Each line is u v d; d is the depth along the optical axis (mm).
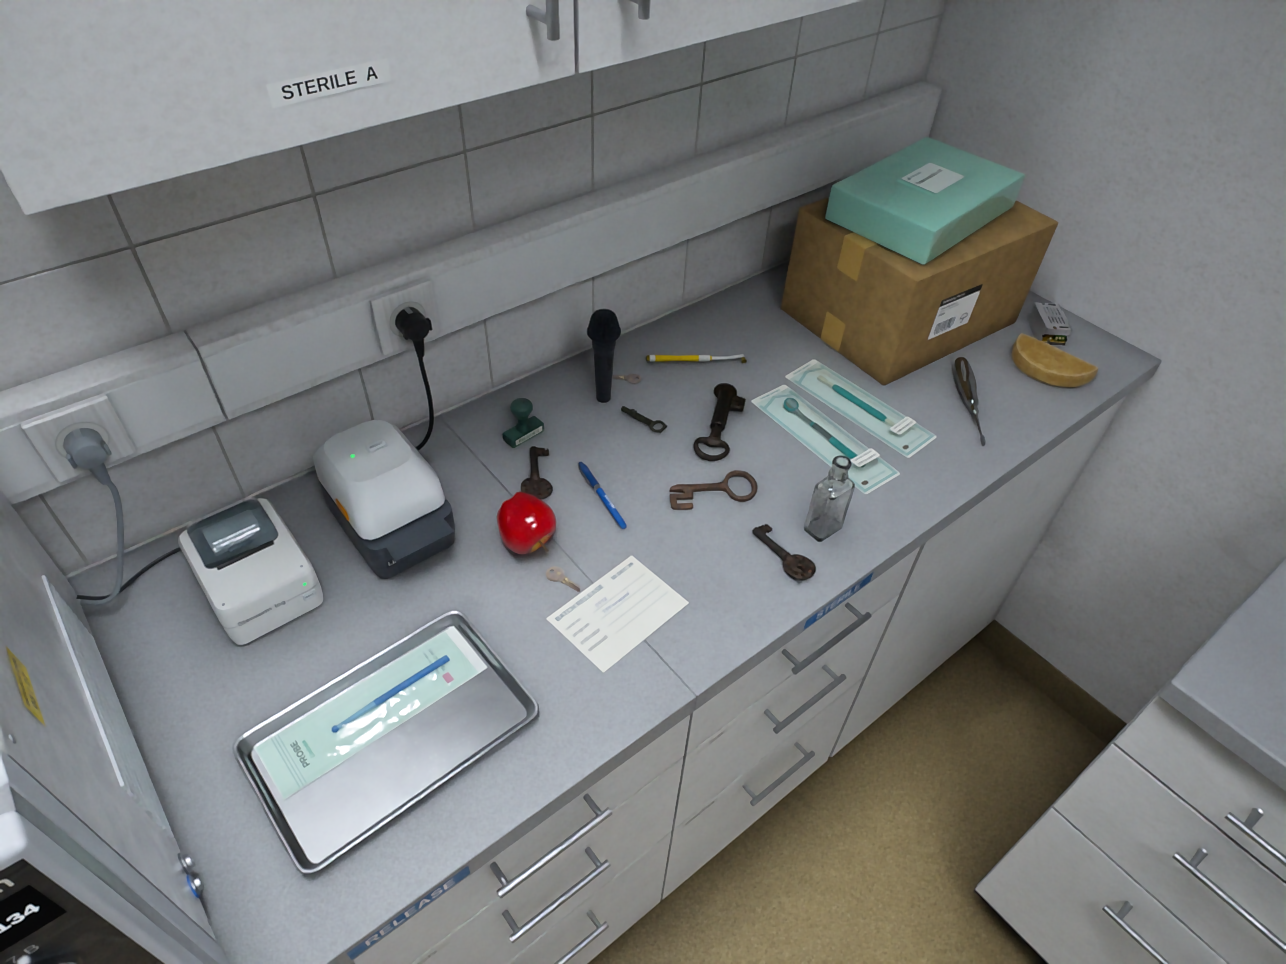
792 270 1452
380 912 799
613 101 1156
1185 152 1291
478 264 1115
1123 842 1225
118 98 522
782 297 1548
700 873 1707
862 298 1339
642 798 1133
